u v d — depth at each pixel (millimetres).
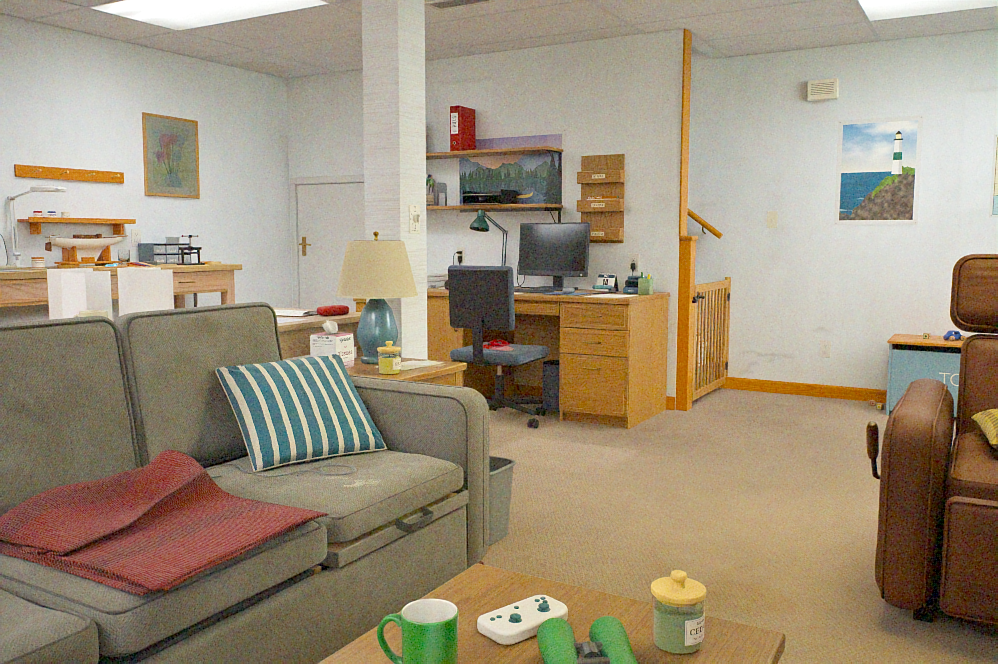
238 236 6300
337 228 6516
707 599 2512
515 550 2904
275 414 2359
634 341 4743
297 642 1869
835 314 5633
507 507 3021
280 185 6642
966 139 5161
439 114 5951
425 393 2543
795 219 5705
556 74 5473
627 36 5210
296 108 6609
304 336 3269
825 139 5564
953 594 2191
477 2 4474
